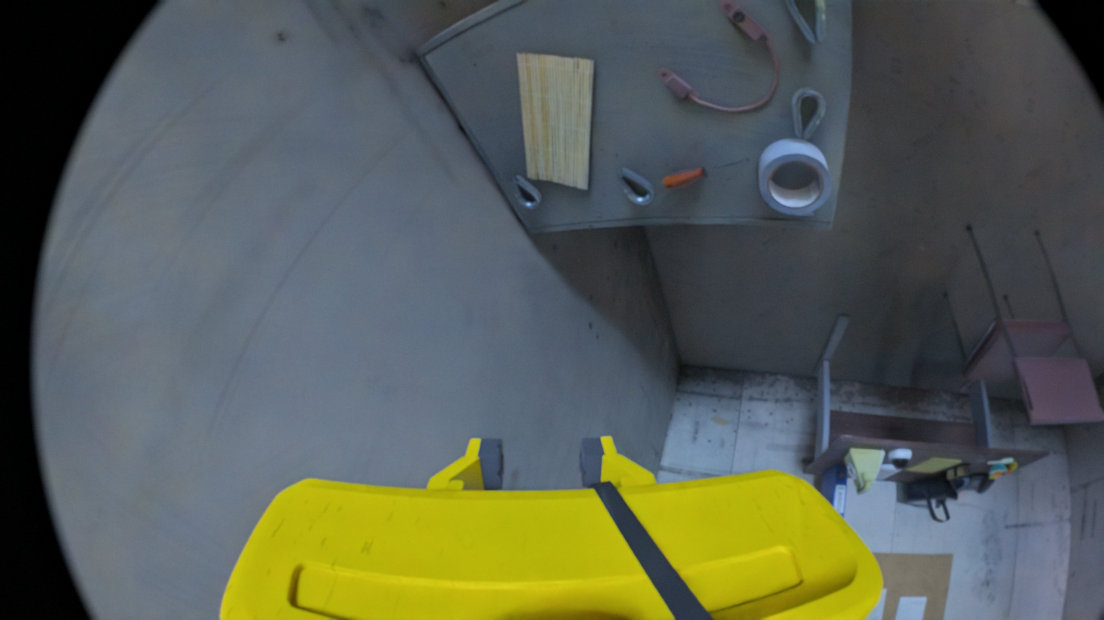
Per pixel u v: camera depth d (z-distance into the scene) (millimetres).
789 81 311
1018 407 1417
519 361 797
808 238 1279
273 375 309
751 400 2353
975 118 494
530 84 408
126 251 116
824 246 1279
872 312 1493
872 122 735
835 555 76
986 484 1134
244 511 260
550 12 306
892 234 1062
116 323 116
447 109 488
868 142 802
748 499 107
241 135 207
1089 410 332
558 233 891
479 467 138
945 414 1723
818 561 77
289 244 308
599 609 72
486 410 705
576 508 102
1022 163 473
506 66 391
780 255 1425
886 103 654
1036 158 414
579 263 1017
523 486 851
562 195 619
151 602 105
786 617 55
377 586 67
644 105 414
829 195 439
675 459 2344
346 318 403
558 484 1024
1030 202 548
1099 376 722
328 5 221
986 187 650
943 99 523
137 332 142
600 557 85
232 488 250
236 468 258
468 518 93
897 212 968
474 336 653
